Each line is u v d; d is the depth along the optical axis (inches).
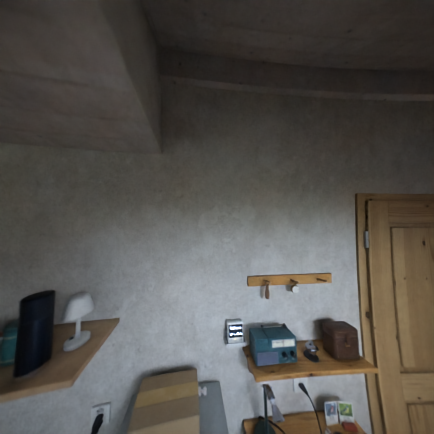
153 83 23.49
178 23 21.85
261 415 31.30
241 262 31.26
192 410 22.01
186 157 30.15
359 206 34.16
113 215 28.32
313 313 33.06
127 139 24.59
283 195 32.61
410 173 36.40
